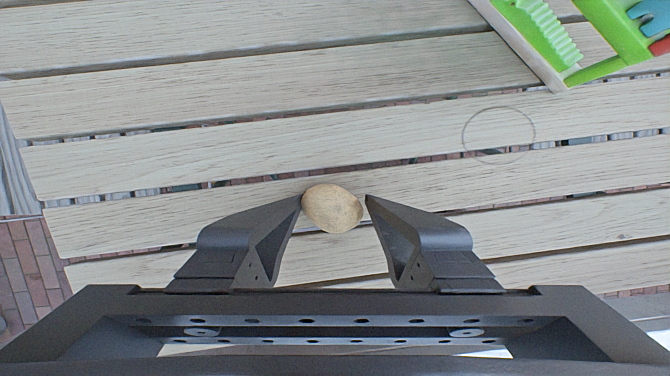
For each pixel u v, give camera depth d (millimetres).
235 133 159
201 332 60
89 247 163
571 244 180
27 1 147
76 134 158
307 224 169
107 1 146
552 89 163
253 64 154
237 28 151
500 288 57
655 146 174
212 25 150
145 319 55
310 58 156
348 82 158
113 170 158
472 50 160
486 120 166
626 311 233
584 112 168
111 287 57
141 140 157
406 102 845
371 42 165
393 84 160
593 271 184
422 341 65
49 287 865
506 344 67
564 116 168
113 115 154
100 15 147
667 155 175
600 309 51
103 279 166
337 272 174
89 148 156
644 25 110
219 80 154
